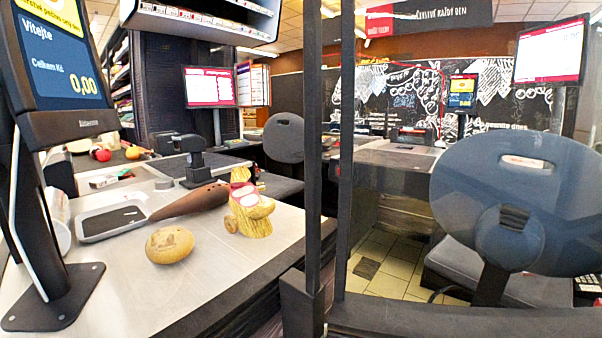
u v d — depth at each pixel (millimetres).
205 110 1507
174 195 635
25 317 178
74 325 197
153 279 300
